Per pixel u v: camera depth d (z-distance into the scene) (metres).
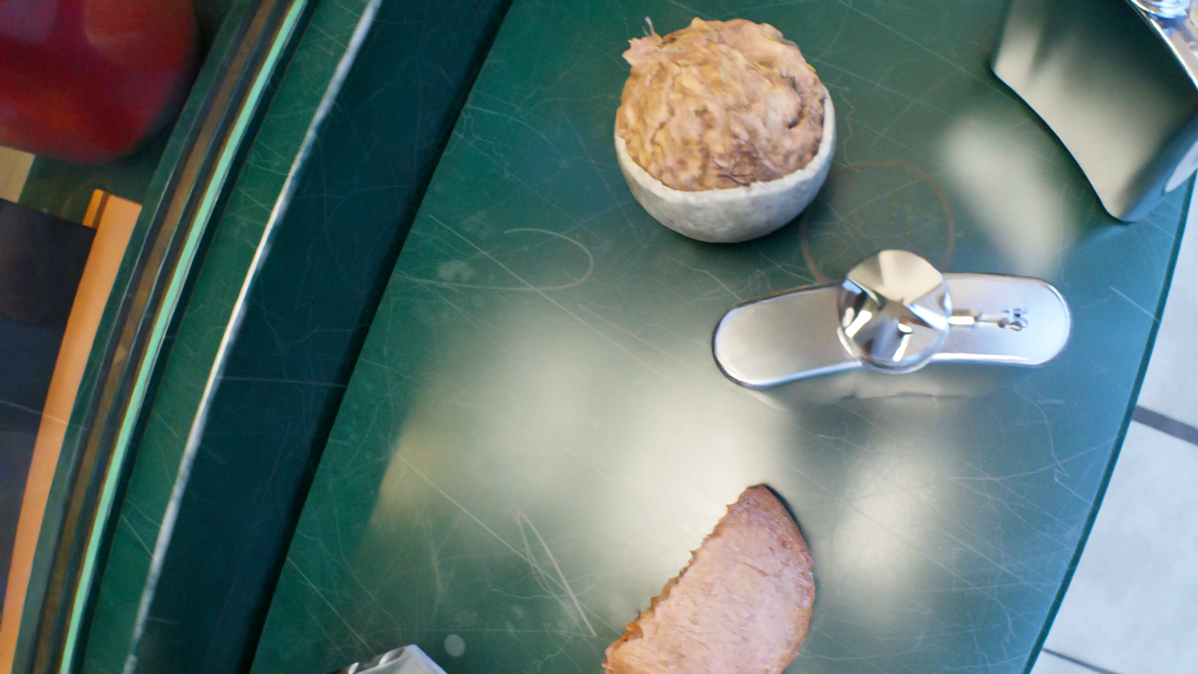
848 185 0.312
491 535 0.335
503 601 0.329
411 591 0.342
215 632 0.335
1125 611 1.107
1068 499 0.272
